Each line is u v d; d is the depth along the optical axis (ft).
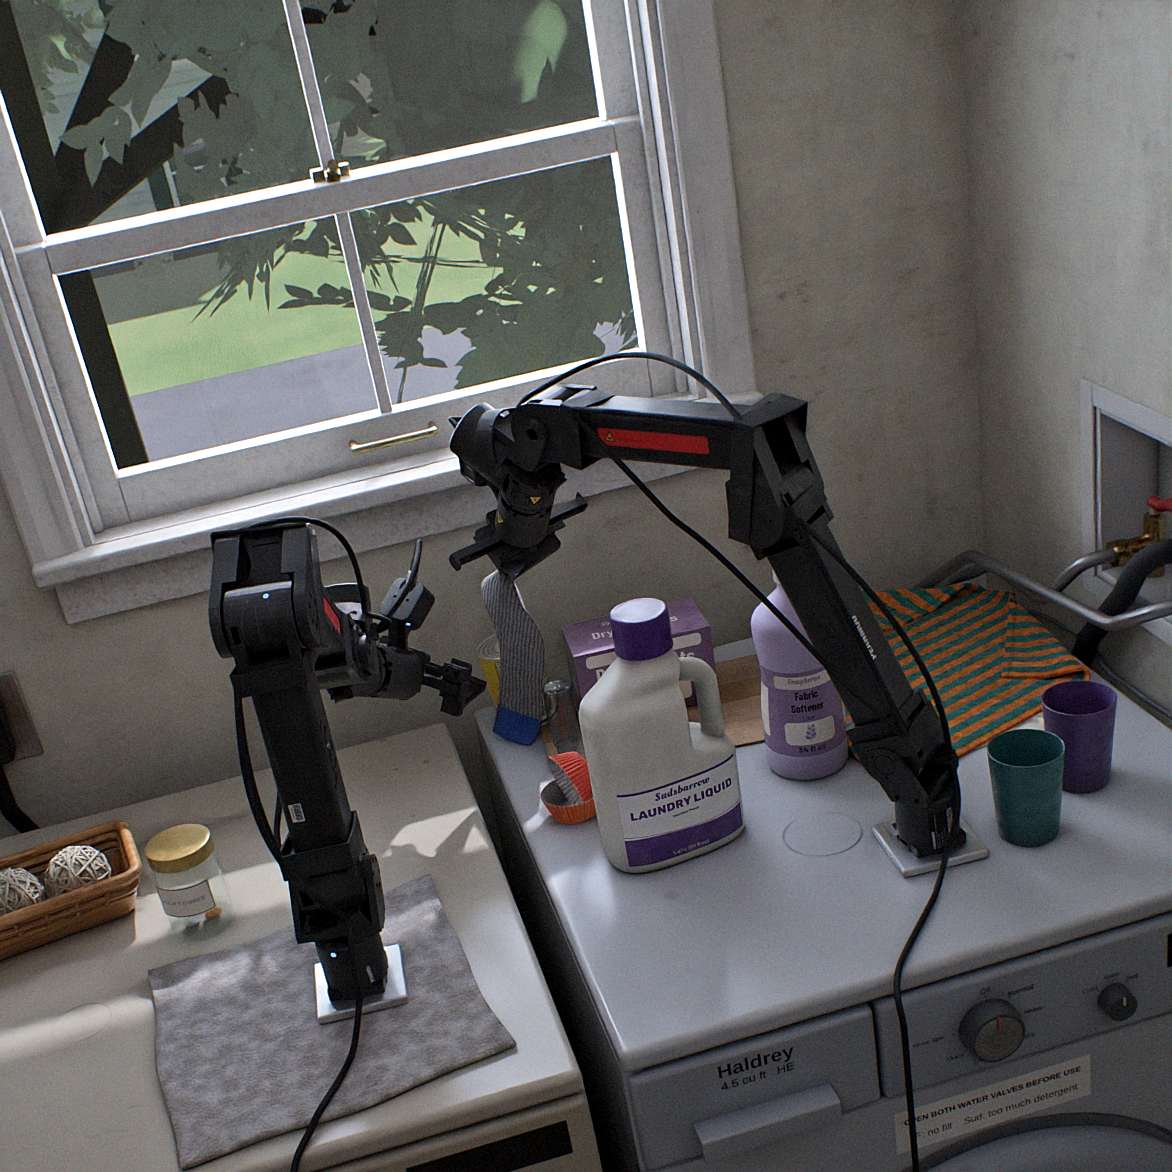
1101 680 5.784
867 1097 4.676
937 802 4.861
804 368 6.405
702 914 4.932
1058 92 5.419
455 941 5.016
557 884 5.216
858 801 5.348
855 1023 4.542
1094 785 5.143
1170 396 5.225
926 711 4.857
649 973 4.716
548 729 6.152
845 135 6.041
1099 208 5.354
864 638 4.759
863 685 4.786
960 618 6.382
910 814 4.905
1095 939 4.641
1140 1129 5.081
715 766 5.095
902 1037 4.452
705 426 4.667
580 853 5.357
